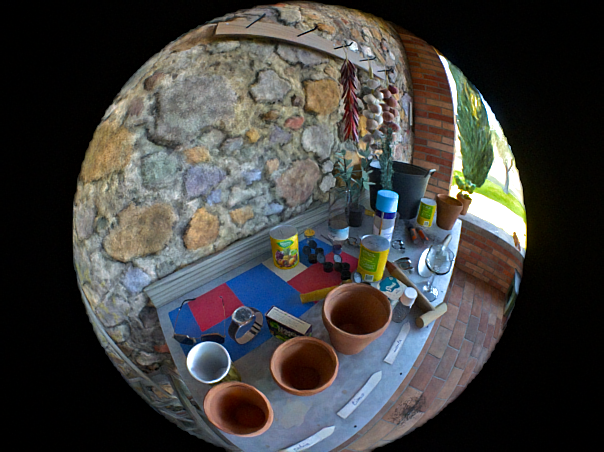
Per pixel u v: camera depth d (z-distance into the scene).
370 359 0.306
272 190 0.632
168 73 0.259
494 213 2.562
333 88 0.618
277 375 0.234
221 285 0.506
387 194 0.503
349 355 0.322
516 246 0.855
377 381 0.259
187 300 0.425
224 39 0.290
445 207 0.639
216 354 0.275
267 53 0.406
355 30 0.538
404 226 0.737
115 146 0.241
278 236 0.518
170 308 0.421
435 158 1.331
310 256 0.575
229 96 0.404
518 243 0.847
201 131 0.404
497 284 1.152
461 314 1.112
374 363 0.297
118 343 0.332
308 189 0.732
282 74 0.477
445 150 1.222
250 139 0.501
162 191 0.386
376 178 0.767
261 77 0.430
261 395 0.191
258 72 0.418
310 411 0.225
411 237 0.631
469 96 2.317
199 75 0.322
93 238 0.257
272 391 0.263
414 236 0.617
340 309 0.359
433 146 1.297
